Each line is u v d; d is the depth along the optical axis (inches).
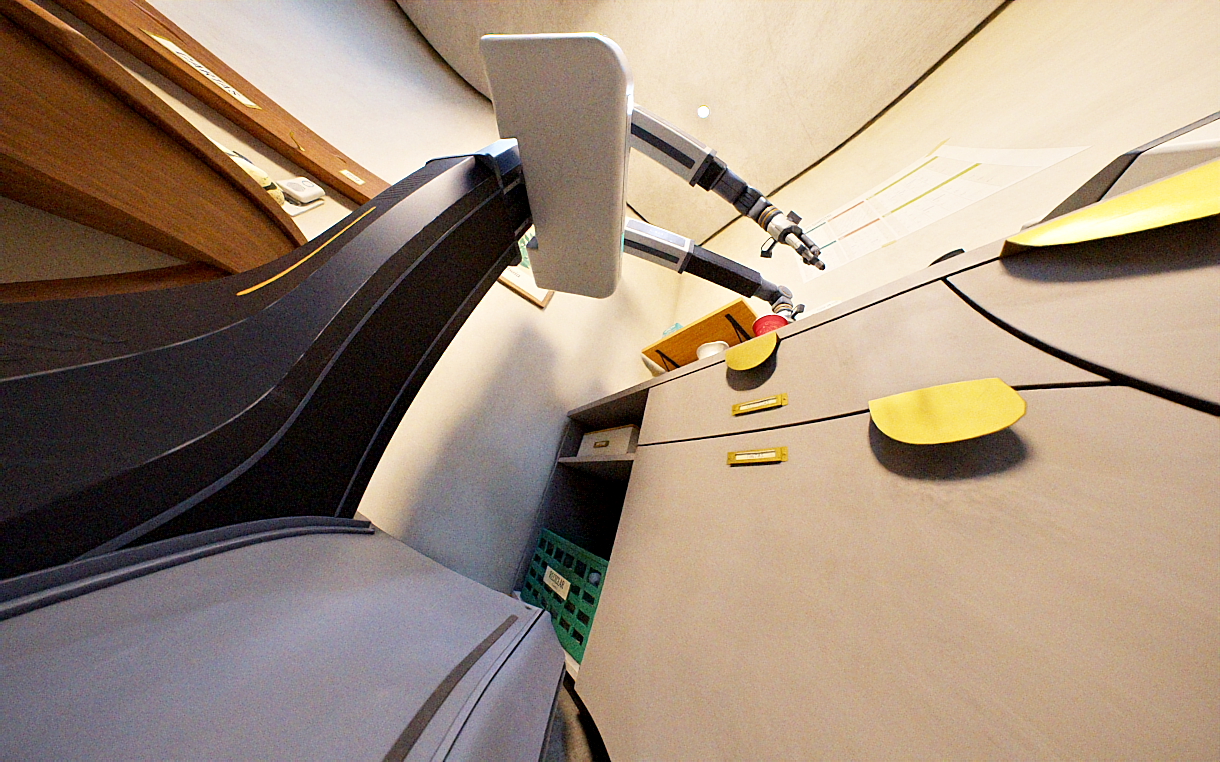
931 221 23.88
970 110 27.44
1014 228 19.35
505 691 5.71
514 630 9.18
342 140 29.74
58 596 5.86
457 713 4.57
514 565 30.95
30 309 6.91
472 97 48.55
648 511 17.96
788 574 9.20
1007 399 5.97
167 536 6.47
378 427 12.97
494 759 4.81
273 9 30.50
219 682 4.55
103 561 6.08
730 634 9.42
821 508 9.60
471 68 45.20
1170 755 4.70
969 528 5.90
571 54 11.66
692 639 10.54
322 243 10.02
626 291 59.86
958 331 7.76
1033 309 6.96
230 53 26.52
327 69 31.55
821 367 12.71
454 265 16.15
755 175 53.94
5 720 4.52
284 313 7.77
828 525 8.99
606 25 36.65
